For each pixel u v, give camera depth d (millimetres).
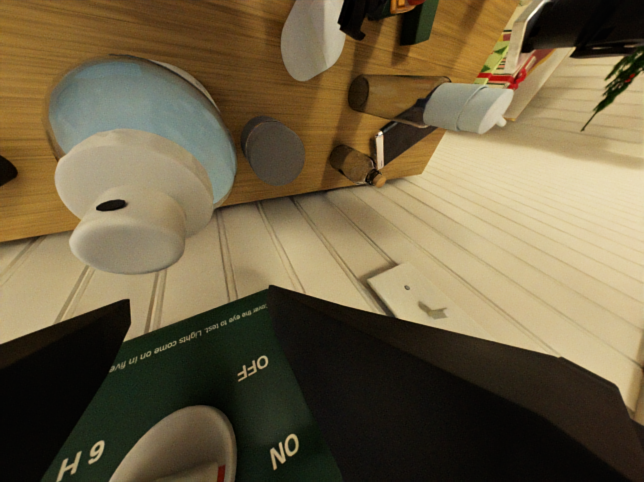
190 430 59
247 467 59
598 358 156
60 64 117
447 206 352
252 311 98
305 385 51
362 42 186
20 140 130
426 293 176
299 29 156
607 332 176
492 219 329
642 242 318
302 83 186
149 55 131
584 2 218
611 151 1239
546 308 190
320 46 170
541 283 218
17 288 154
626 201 476
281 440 64
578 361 152
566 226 336
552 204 411
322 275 195
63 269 172
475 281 210
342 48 181
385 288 176
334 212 296
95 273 172
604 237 320
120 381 72
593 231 331
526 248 270
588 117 1295
